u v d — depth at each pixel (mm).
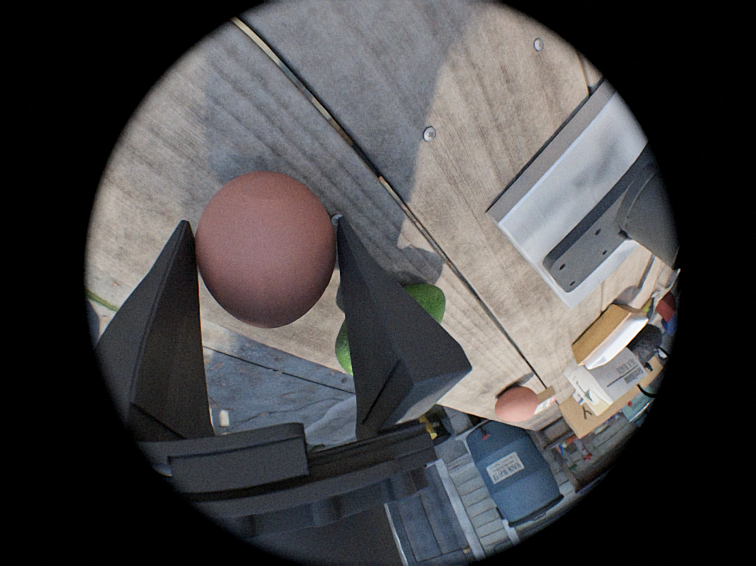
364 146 128
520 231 176
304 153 121
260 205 85
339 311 195
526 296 269
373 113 119
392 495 59
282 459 51
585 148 148
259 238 84
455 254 196
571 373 506
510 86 128
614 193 176
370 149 129
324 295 181
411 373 70
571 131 147
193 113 95
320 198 137
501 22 105
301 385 1668
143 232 116
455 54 111
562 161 149
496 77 123
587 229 185
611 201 177
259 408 1698
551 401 591
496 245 204
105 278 838
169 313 74
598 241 200
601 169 163
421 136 133
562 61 125
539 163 158
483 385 400
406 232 169
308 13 86
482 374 368
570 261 204
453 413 2502
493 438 2115
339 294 184
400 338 77
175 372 74
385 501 60
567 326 367
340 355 159
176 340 77
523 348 358
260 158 116
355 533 61
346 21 92
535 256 200
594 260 217
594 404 457
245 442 50
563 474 2092
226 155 110
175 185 110
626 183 171
